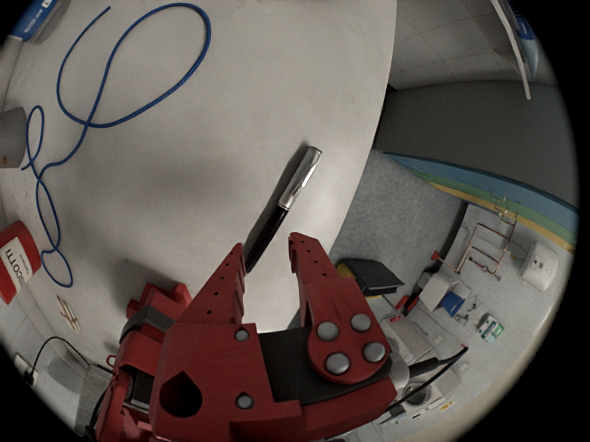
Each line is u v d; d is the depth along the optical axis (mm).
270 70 133
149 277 163
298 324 1568
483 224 1335
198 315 54
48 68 64
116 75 103
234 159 149
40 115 80
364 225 1345
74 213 125
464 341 928
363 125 162
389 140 1027
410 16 347
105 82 102
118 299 163
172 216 151
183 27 105
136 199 140
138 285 164
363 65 144
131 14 83
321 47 133
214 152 144
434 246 1773
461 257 1522
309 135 155
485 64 263
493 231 1123
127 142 125
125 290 162
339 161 168
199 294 65
